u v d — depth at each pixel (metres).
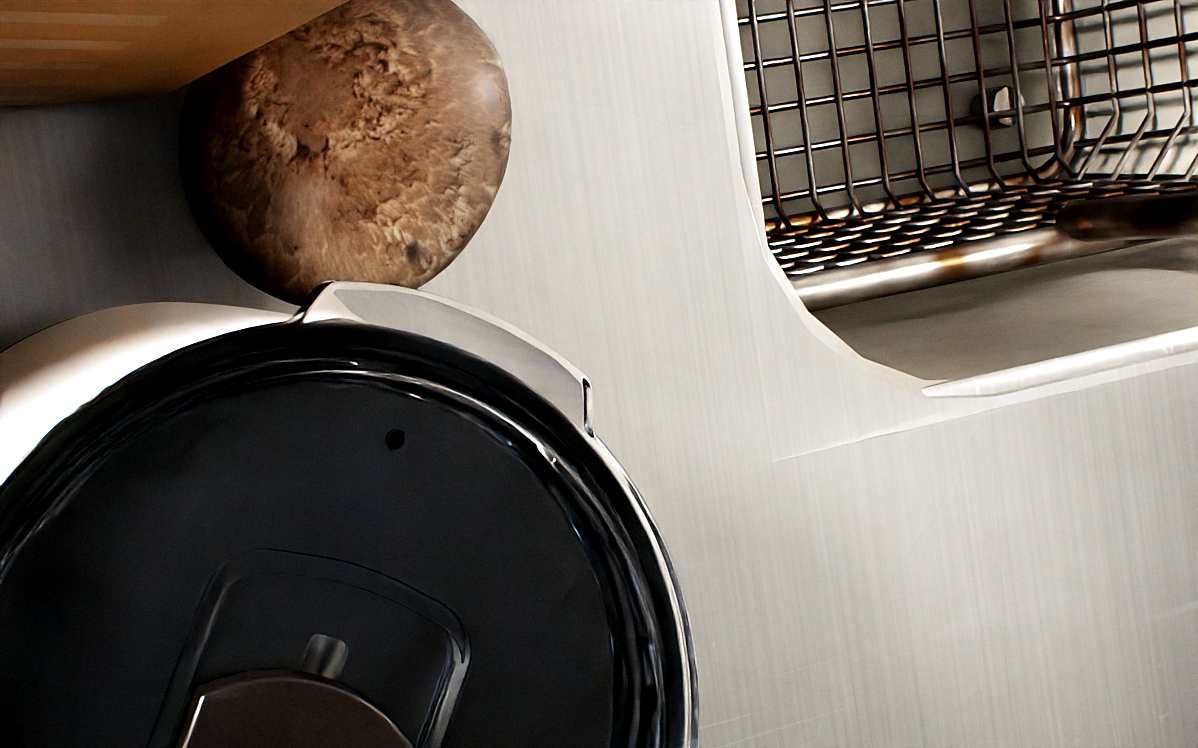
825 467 0.339
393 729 0.199
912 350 0.387
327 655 0.292
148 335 0.208
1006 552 0.354
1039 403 0.355
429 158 0.271
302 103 0.270
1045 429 0.356
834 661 0.341
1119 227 0.420
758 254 0.332
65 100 0.280
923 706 0.348
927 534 0.347
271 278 0.275
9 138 0.284
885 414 0.343
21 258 0.285
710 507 0.330
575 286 0.319
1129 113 0.577
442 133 0.272
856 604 0.342
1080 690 0.361
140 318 0.231
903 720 0.347
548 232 0.317
